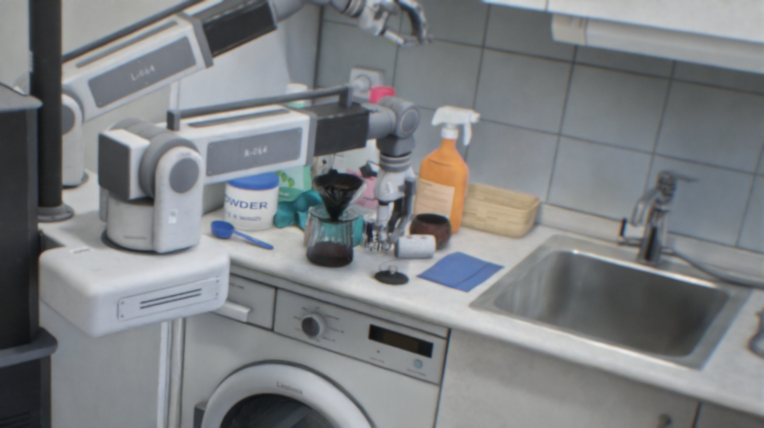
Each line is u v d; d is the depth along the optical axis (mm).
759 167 2314
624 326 2438
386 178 2115
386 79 2695
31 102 1710
